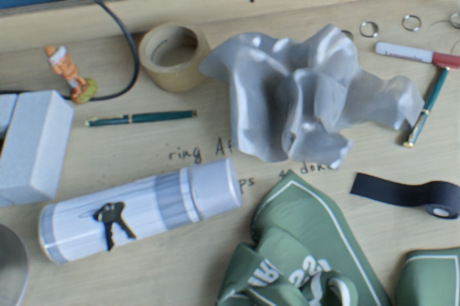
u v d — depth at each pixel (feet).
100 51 2.551
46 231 1.854
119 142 2.288
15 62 2.496
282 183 2.122
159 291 1.958
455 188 2.083
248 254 1.885
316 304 1.894
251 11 2.678
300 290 1.897
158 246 2.049
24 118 2.137
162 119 2.328
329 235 2.095
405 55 2.562
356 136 2.350
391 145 2.332
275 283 1.793
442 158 2.306
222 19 2.677
